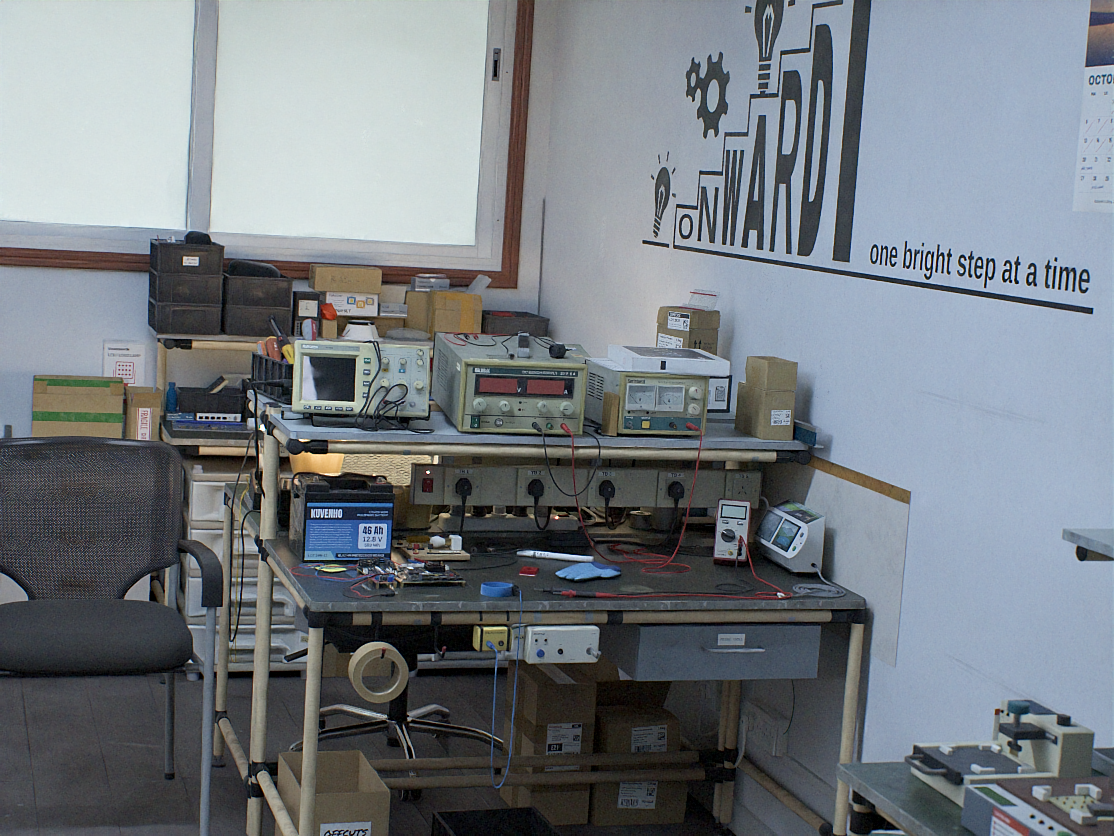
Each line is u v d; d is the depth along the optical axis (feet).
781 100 15.315
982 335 12.236
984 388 12.197
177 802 15.668
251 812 14.567
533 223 21.416
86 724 17.616
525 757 15.316
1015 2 11.952
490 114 21.159
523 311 21.524
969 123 12.459
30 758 16.554
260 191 20.582
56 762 16.482
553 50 21.208
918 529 12.983
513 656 20.197
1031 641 11.597
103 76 20.058
